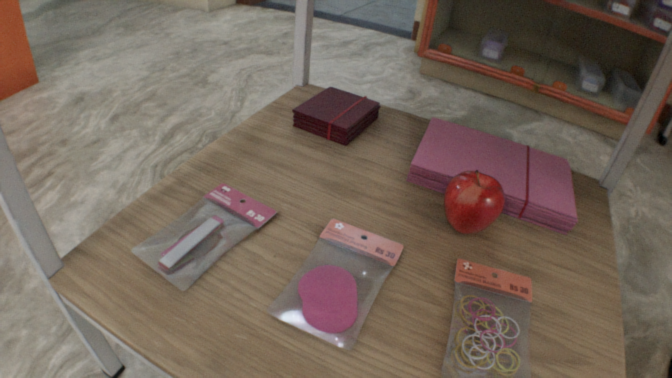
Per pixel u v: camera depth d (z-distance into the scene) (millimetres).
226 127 1079
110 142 976
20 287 605
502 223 514
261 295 391
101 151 942
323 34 1796
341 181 547
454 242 477
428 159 557
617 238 883
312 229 471
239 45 1594
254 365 332
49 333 552
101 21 1807
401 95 1348
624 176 1121
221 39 1641
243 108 1170
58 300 394
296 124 641
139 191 842
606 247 496
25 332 543
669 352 631
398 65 1573
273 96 1247
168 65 1387
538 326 390
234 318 367
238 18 1910
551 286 435
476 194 439
